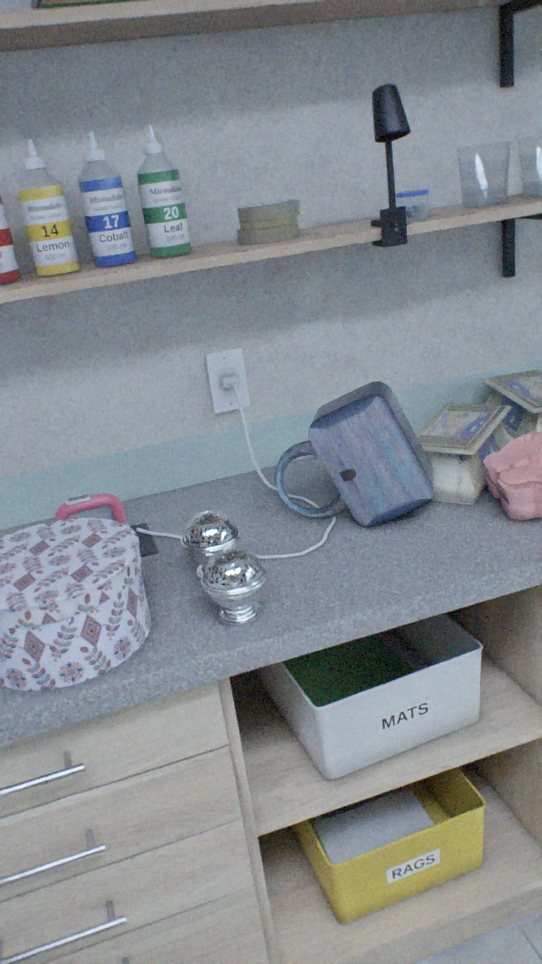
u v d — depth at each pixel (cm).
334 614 109.3
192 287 147.6
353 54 142.6
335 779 133.0
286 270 152.0
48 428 148.0
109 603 101.5
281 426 162.4
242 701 155.1
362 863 141.4
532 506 126.6
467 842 149.5
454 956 155.3
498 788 168.9
